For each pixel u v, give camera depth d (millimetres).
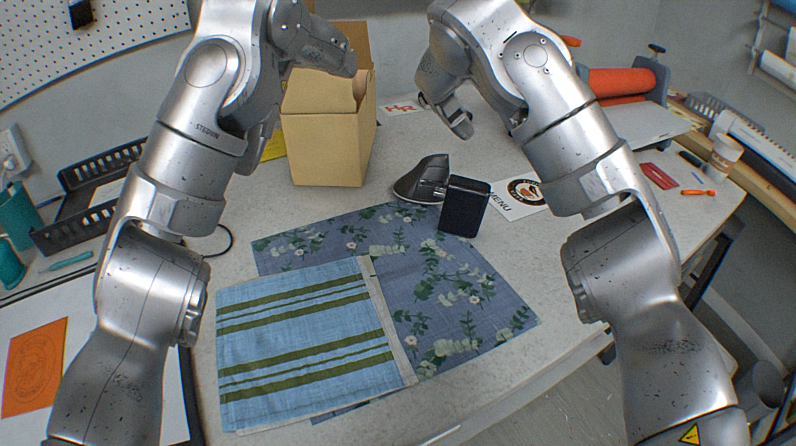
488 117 862
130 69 610
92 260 471
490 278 467
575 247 201
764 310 1120
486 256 499
